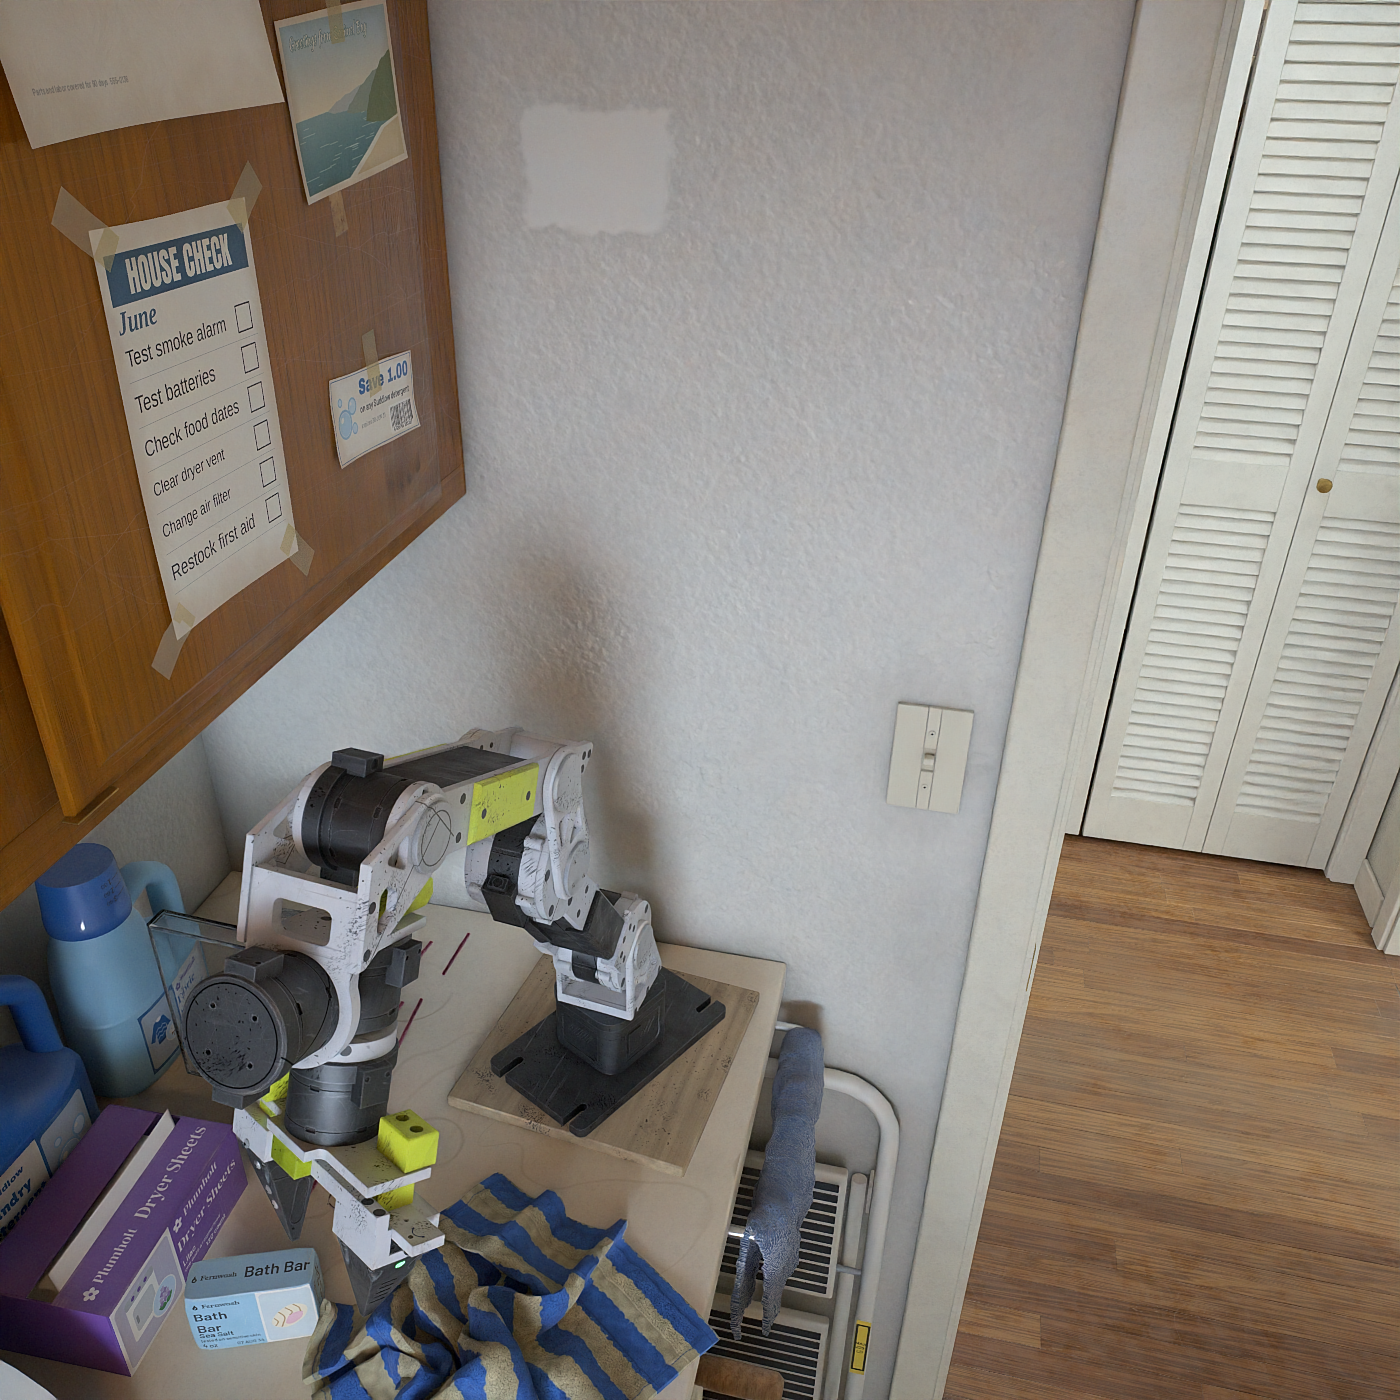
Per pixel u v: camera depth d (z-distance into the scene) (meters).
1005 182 0.893
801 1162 1.148
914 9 0.852
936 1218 1.445
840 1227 1.439
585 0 0.895
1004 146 0.882
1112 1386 1.845
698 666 1.156
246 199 0.690
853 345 0.976
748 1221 1.076
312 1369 0.891
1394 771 2.752
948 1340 1.576
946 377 0.972
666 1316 0.954
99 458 0.599
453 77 0.942
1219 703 2.801
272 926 0.638
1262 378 2.442
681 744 1.205
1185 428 2.509
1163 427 2.518
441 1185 1.060
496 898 0.867
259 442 0.734
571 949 1.050
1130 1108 2.312
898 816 1.190
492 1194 1.042
